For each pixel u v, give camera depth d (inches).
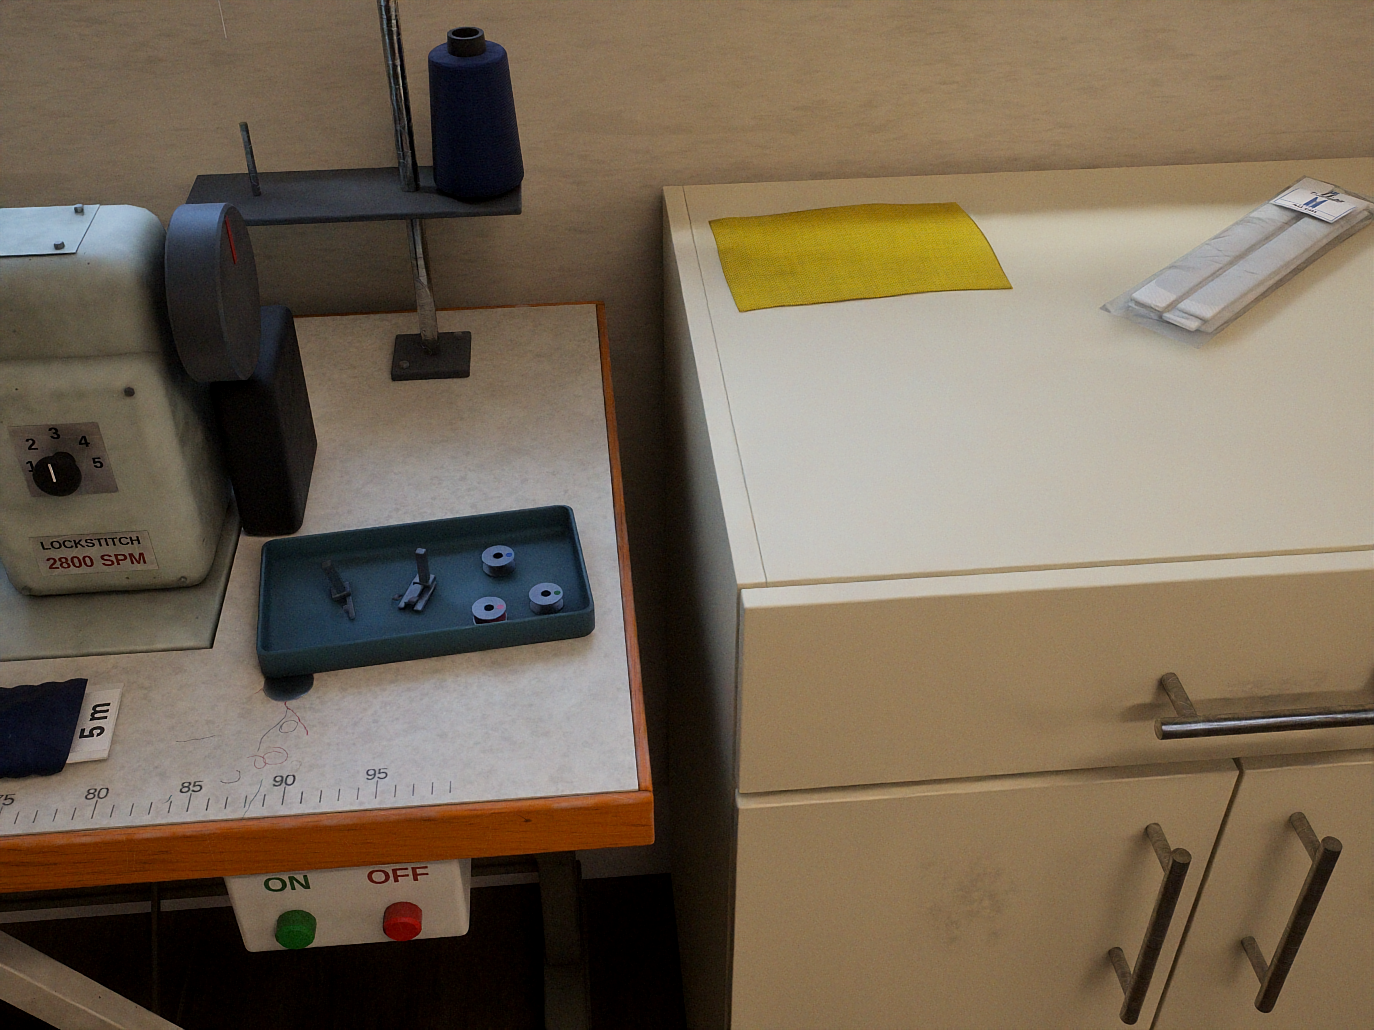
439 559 36.60
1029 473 33.03
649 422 51.17
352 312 46.84
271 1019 59.82
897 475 32.98
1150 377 36.28
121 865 30.19
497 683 33.21
